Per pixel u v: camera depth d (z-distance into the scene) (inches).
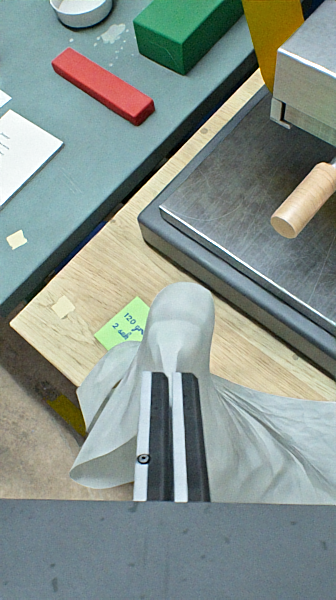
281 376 22.73
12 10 35.34
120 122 29.95
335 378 22.39
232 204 22.77
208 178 23.50
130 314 24.56
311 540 3.79
